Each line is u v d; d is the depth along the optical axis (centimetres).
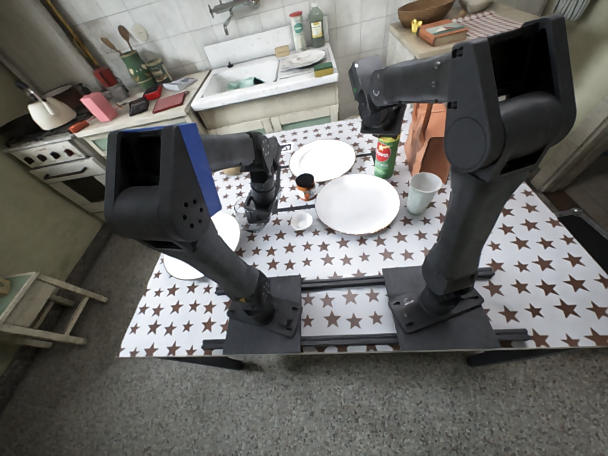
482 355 87.3
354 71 45.9
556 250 52.9
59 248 159.1
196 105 117.0
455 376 97.1
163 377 118.8
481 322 44.9
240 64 142.6
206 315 59.5
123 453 102.5
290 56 127.3
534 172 145.5
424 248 59.4
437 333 45.1
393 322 50.2
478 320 45.2
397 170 78.7
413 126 72.5
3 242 132.4
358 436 91.5
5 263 132.2
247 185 89.3
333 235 67.3
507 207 62.1
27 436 114.0
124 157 24.6
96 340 138.8
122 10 126.1
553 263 51.3
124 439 105.6
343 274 59.2
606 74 104.5
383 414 94.0
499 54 22.0
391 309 49.0
